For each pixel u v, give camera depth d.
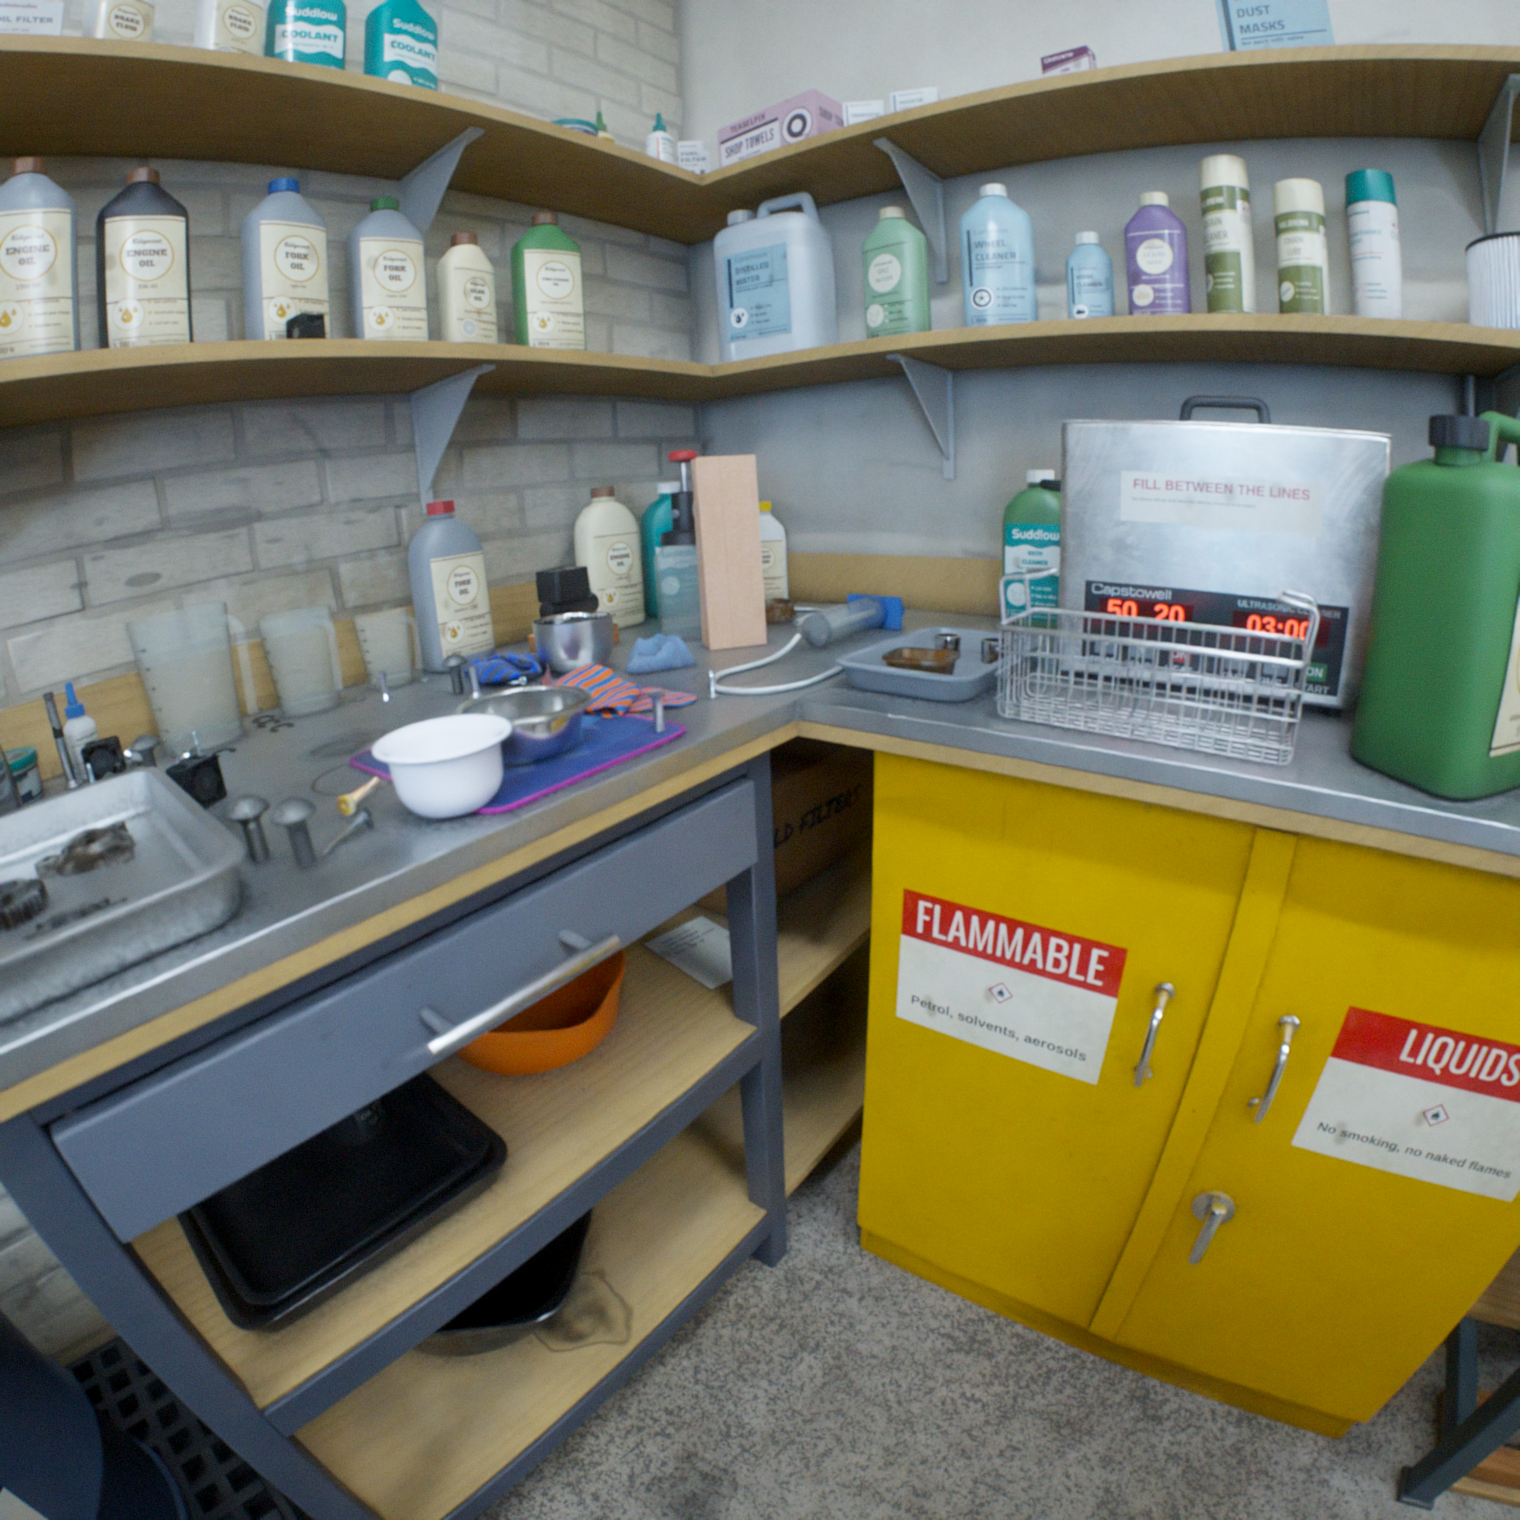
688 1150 1.097
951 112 0.782
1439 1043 0.464
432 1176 0.639
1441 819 0.416
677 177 0.998
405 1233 0.547
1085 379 1.001
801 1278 1.008
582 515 1.170
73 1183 0.302
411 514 1.030
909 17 0.922
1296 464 0.570
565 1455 0.741
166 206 0.548
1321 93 0.558
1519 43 0.429
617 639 1.104
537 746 0.587
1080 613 0.689
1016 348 0.915
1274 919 0.540
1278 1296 0.605
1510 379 0.584
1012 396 1.080
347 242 0.770
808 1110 1.167
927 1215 0.908
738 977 0.853
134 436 0.701
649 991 0.936
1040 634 0.609
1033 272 0.887
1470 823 0.402
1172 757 0.552
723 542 0.979
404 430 0.991
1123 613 0.716
